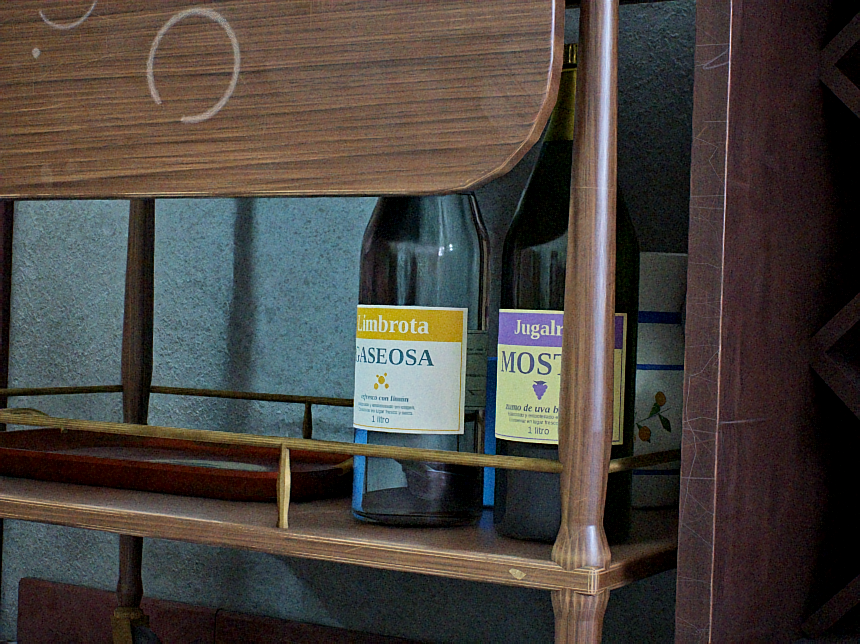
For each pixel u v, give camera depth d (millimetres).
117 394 1580
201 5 920
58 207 1625
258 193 897
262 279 1490
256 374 1492
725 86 803
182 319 1538
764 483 872
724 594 819
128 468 1065
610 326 819
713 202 806
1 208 1648
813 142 934
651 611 1283
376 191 856
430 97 839
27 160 989
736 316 822
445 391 925
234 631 1486
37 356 1636
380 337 931
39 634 1614
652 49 1291
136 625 1455
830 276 974
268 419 1483
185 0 926
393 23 852
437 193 839
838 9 973
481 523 963
